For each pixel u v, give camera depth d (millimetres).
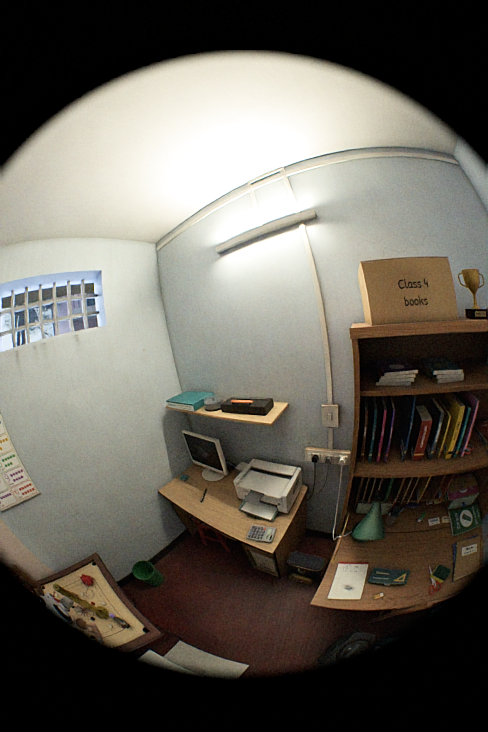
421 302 386
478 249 273
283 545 790
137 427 1194
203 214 1003
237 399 1102
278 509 914
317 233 728
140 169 490
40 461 567
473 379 326
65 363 804
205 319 1220
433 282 345
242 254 962
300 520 1026
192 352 1363
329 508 1054
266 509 946
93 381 958
